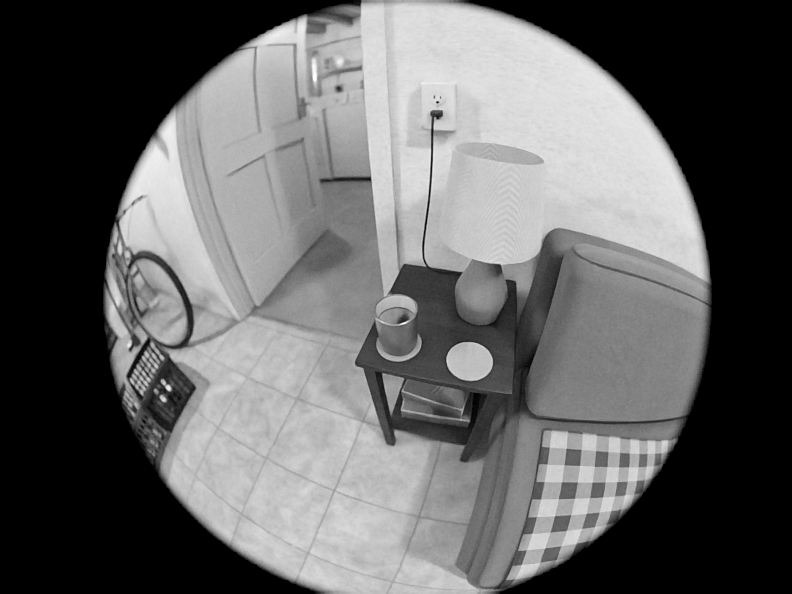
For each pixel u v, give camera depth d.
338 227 2.145
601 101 0.355
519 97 0.439
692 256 0.457
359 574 0.534
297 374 1.168
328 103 2.845
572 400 0.466
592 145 0.447
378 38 0.396
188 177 0.839
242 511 0.664
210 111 0.752
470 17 0.311
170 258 1.297
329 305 1.489
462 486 0.801
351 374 1.169
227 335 1.339
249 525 0.621
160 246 1.258
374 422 1.004
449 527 0.686
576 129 0.439
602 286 0.364
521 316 0.775
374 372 0.582
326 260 1.808
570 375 0.445
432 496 0.781
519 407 0.596
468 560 0.416
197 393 1.050
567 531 0.322
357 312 1.443
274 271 1.585
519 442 0.527
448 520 0.708
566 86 0.373
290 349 1.272
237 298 1.355
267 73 0.976
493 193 0.380
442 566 0.563
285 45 0.945
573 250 0.419
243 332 1.355
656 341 0.351
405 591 0.473
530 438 0.525
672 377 0.354
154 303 1.069
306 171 1.694
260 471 0.818
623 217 0.525
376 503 0.765
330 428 0.983
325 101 2.836
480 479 0.744
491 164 0.356
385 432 0.836
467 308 0.584
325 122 2.555
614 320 0.375
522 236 0.416
